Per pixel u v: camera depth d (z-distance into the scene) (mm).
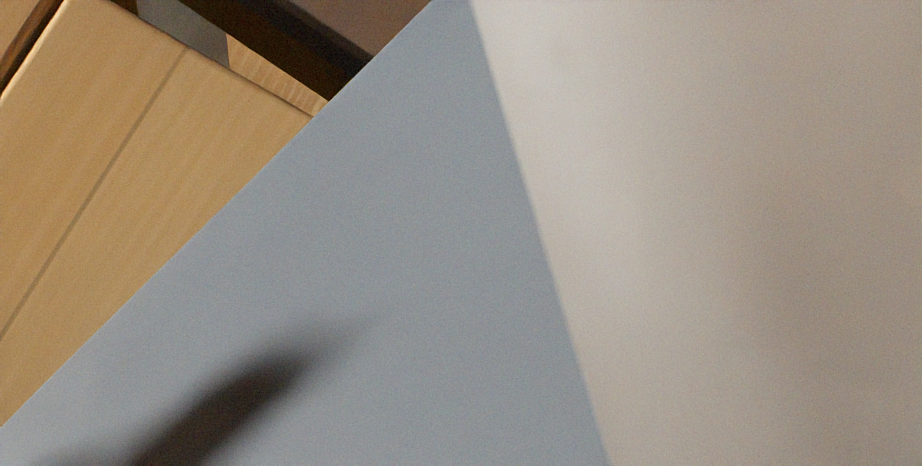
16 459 202
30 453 200
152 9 535
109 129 402
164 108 404
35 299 394
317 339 179
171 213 399
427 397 156
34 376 391
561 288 55
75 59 405
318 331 180
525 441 141
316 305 185
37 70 404
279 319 188
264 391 177
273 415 171
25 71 404
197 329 197
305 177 208
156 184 400
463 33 208
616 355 52
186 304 203
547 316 154
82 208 399
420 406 155
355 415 161
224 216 213
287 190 208
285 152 215
